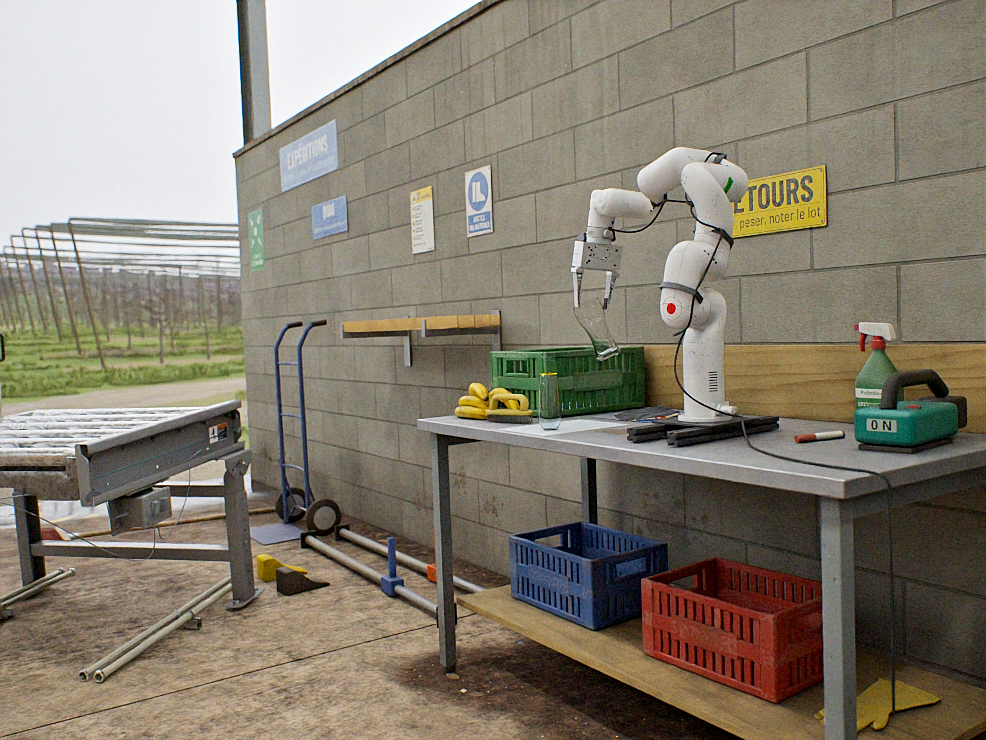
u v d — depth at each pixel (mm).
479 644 2936
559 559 2520
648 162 2856
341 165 4848
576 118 3146
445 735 2289
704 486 2733
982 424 1927
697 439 1926
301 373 4538
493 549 3773
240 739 2310
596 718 2354
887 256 2178
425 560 4027
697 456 1763
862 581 2289
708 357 2005
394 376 4459
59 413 3618
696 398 2019
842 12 2242
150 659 2912
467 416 2630
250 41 6217
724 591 2358
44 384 17867
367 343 4702
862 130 2215
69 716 2492
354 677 2696
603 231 2384
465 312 3852
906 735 1749
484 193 3661
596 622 2408
